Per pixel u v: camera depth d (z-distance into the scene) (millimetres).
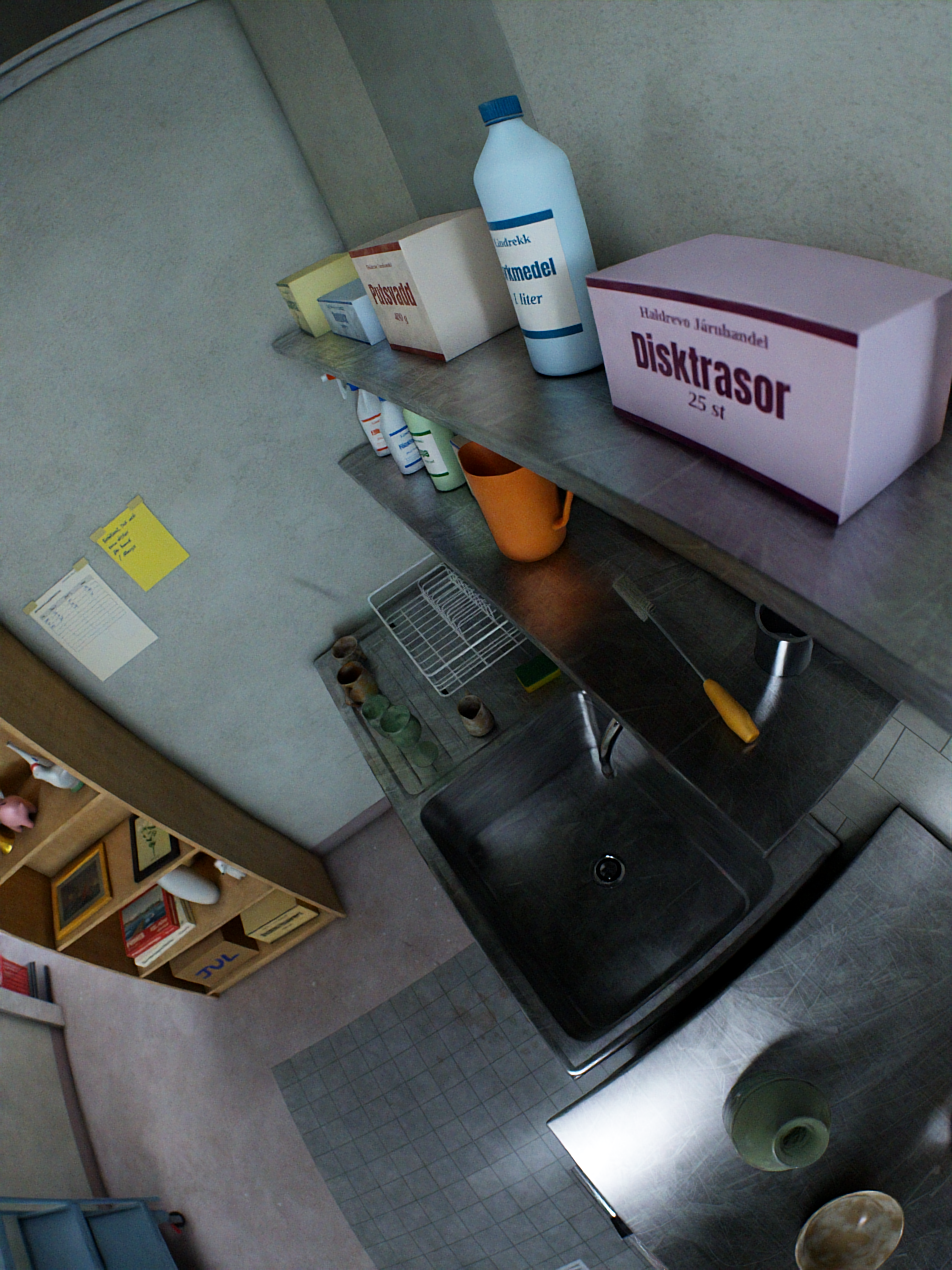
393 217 778
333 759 1906
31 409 847
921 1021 423
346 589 1557
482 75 400
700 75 256
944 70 122
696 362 278
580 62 316
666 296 262
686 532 287
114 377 922
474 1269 987
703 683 587
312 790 1935
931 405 238
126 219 745
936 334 202
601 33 274
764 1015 508
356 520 1452
